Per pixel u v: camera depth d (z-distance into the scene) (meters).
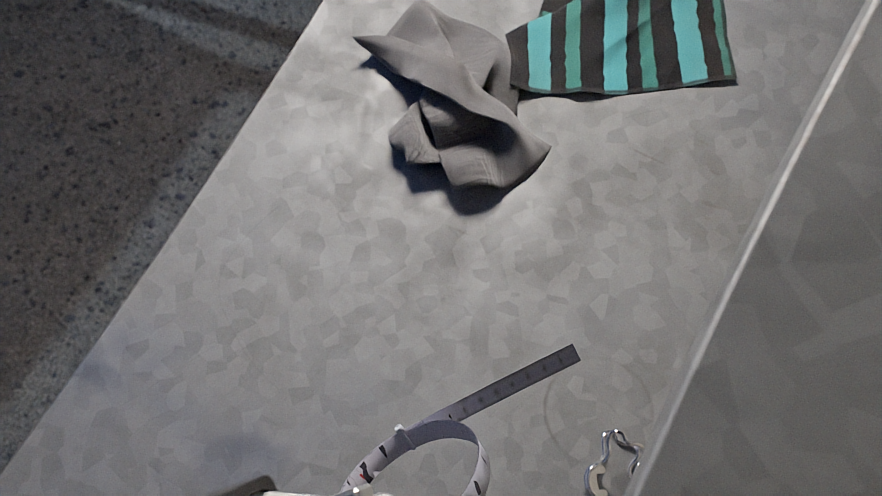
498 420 0.611
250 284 0.638
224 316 0.632
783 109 0.675
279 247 0.646
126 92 1.616
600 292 0.636
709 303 0.634
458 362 0.622
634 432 0.609
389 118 0.674
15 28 1.647
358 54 0.689
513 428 0.610
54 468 0.605
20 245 1.538
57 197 1.561
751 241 0.223
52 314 1.505
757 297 0.218
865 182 0.226
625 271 0.641
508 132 0.642
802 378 0.212
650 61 0.685
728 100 0.677
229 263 0.643
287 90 0.681
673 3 0.697
